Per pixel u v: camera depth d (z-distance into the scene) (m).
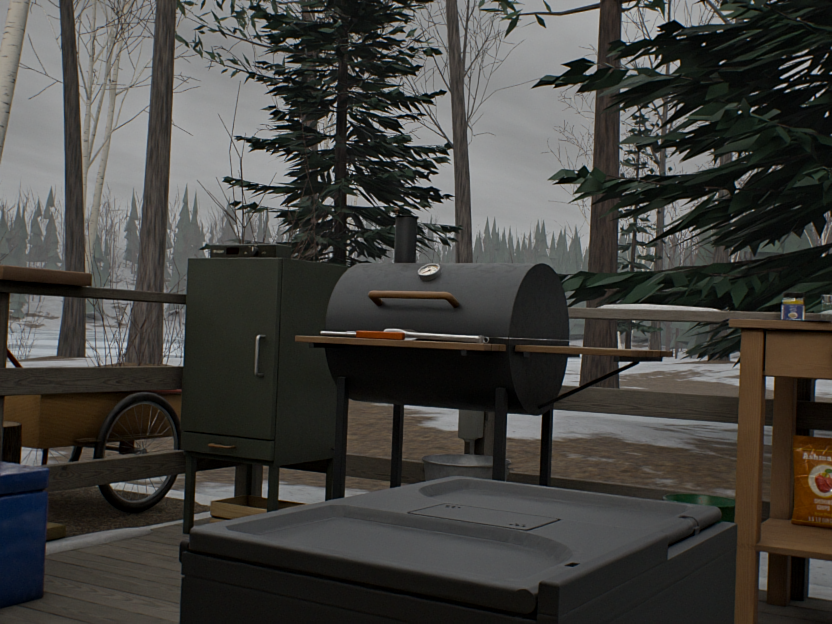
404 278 3.138
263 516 1.003
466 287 3.005
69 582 3.175
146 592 3.095
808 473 3.134
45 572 3.289
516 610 0.759
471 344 2.766
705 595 1.065
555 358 3.171
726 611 1.137
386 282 3.154
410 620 0.805
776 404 3.269
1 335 3.332
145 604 2.962
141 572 3.339
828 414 3.276
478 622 0.775
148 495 4.846
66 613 2.839
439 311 3.002
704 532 1.103
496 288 2.955
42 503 2.970
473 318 2.941
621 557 0.851
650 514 1.181
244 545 0.895
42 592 2.980
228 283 3.872
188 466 3.985
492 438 3.949
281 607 0.871
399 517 1.050
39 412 4.003
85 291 3.594
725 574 1.130
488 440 3.919
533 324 3.020
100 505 4.531
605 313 3.650
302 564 0.862
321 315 3.999
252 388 3.797
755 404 2.836
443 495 1.258
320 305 3.992
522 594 0.757
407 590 0.808
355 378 3.185
